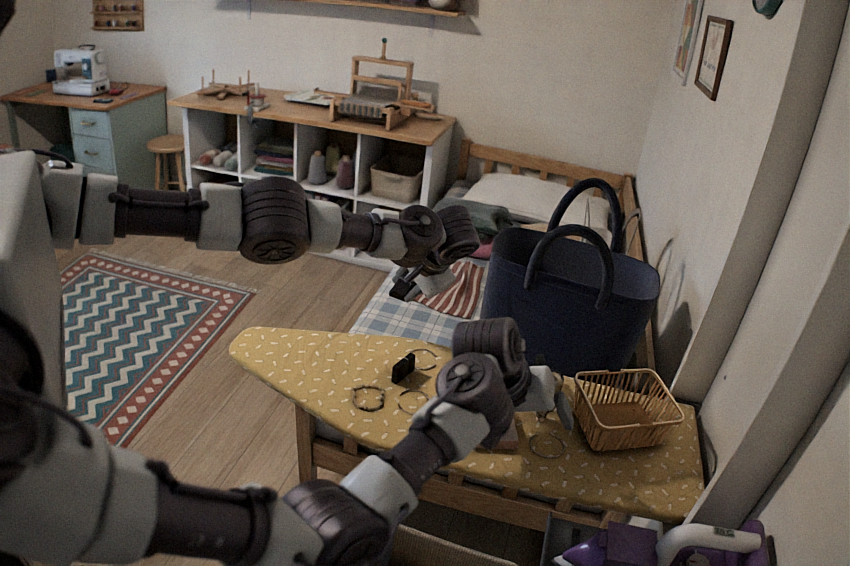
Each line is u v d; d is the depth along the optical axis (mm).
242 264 2960
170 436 1889
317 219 766
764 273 878
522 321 1332
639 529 678
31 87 3257
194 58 3194
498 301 1345
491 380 593
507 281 1314
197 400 2066
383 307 1907
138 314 2460
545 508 1423
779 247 833
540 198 2564
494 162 3026
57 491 285
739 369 897
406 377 1032
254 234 698
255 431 1978
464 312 1925
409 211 845
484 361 616
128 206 632
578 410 991
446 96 2921
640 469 882
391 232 818
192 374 2186
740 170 1142
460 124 2975
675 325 1446
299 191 751
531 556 1649
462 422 581
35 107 3432
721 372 983
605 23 2516
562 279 1259
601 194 2941
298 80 3096
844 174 639
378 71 2951
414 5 2581
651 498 829
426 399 987
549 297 1285
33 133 3484
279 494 1754
